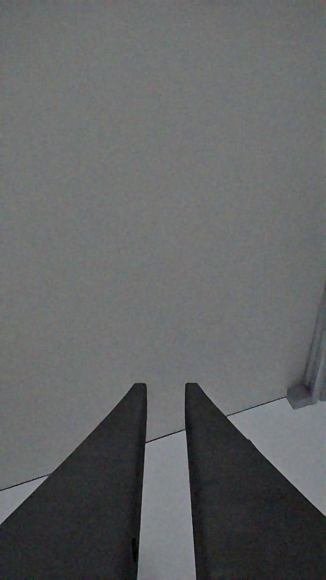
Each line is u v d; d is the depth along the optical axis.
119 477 0.094
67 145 0.250
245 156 0.289
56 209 0.273
